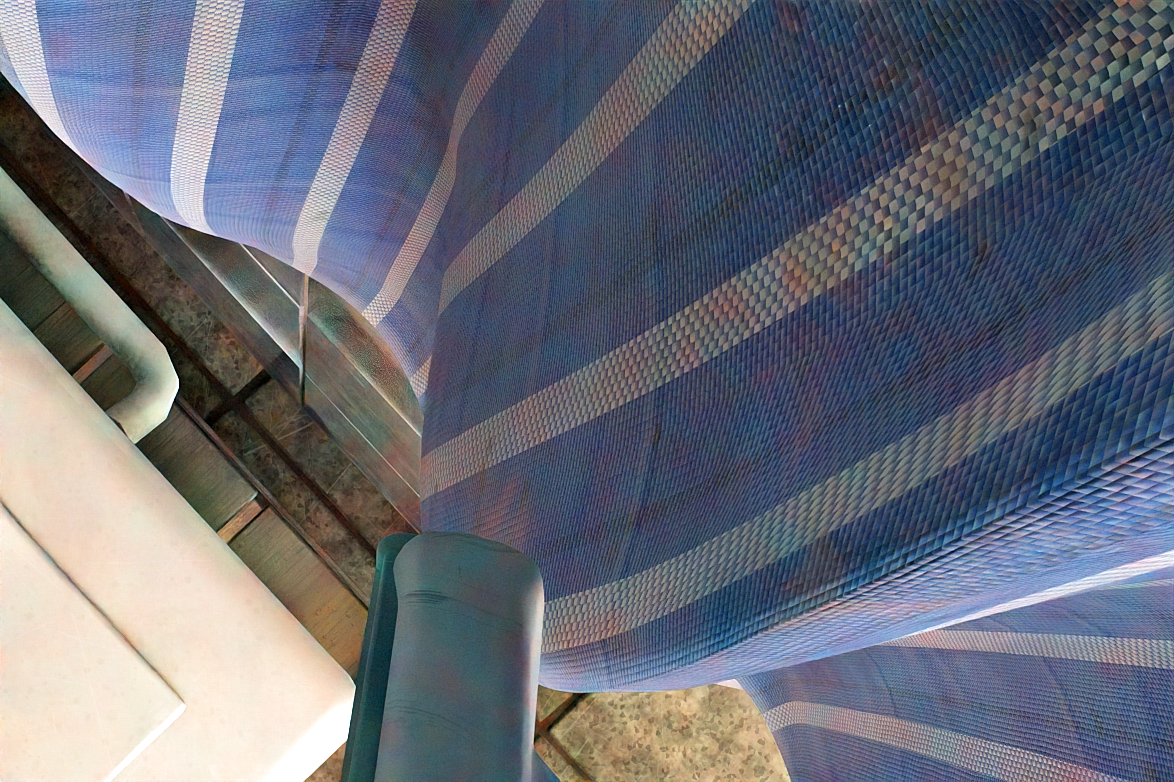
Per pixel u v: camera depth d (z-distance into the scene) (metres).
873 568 0.102
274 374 1.250
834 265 0.141
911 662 0.360
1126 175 0.102
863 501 0.110
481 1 0.283
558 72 0.232
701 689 1.300
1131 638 0.233
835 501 0.117
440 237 0.406
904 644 0.356
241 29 0.316
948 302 0.121
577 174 0.216
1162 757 0.243
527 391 0.228
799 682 0.472
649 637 0.154
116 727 0.552
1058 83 0.109
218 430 1.270
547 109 0.239
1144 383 0.075
